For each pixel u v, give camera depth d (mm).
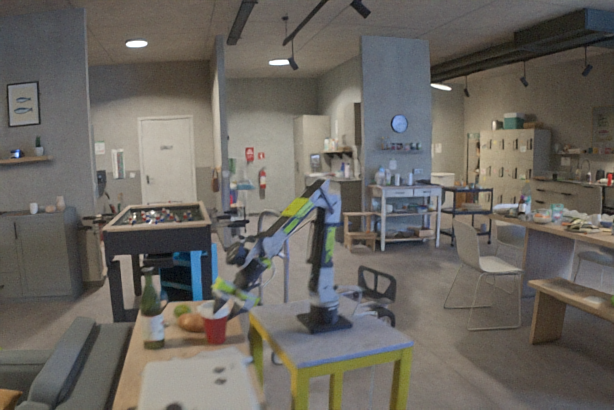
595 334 2676
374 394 2312
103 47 5746
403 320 3331
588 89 5832
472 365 2505
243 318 3590
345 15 4706
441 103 9356
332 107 8255
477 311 3373
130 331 1551
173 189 7386
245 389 785
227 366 879
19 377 1598
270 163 9291
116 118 7079
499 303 3502
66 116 4272
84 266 4578
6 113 4205
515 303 3462
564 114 6419
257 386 1024
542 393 2080
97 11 4238
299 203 1255
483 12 4243
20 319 3688
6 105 4189
